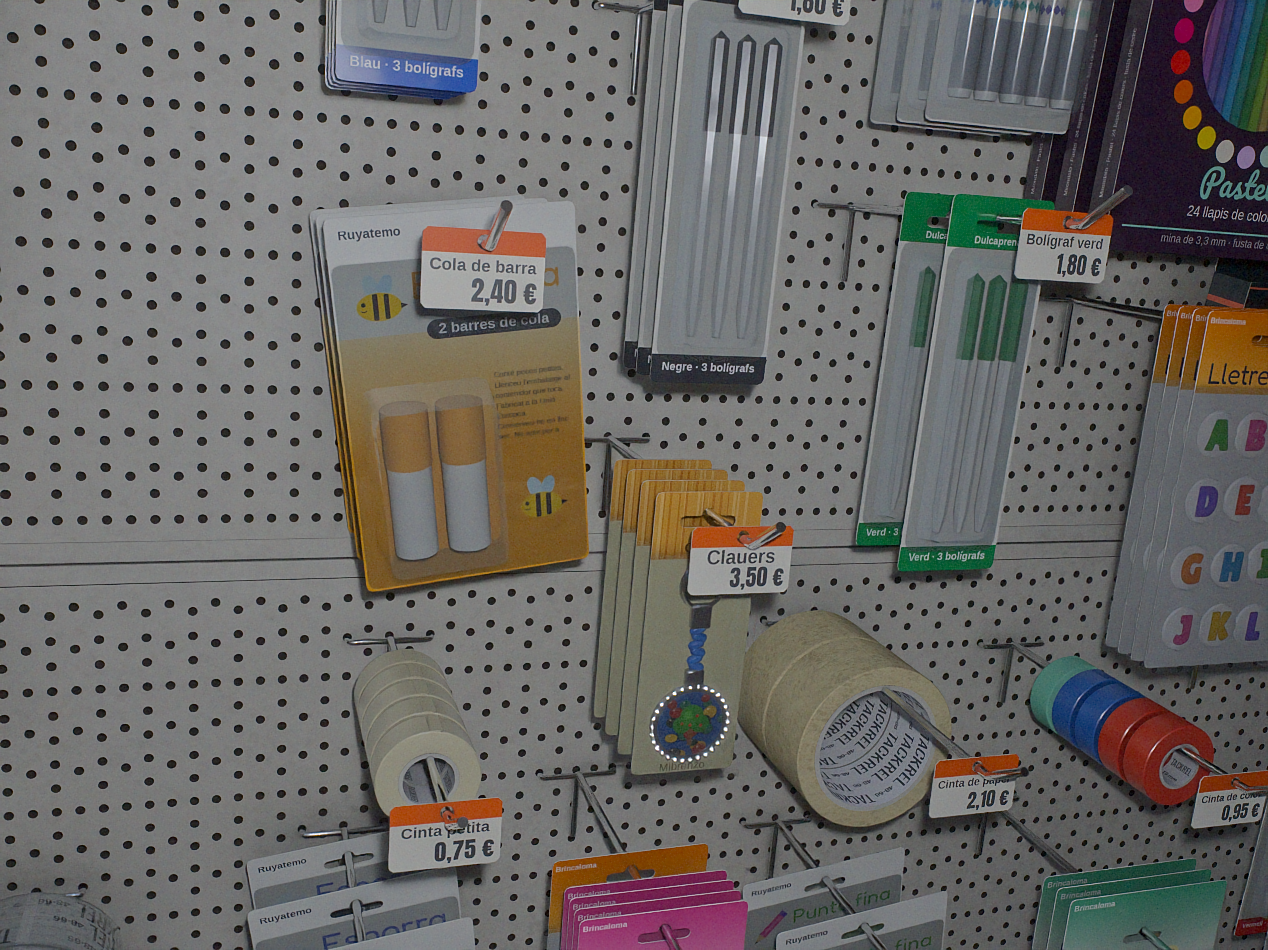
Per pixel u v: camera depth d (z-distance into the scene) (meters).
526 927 0.804
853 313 0.800
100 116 0.613
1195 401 0.652
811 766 0.700
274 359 0.668
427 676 0.640
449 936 0.634
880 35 0.732
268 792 0.726
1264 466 0.678
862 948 0.734
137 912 0.718
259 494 0.683
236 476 0.676
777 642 0.763
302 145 0.648
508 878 0.791
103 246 0.651
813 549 0.804
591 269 0.711
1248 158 0.676
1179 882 0.762
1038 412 0.834
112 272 0.632
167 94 0.620
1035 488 0.848
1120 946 0.741
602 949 0.617
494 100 0.671
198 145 0.630
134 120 0.618
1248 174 0.679
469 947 0.640
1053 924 0.737
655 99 0.581
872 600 0.828
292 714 0.719
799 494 0.791
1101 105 0.672
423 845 0.529
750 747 0.826
